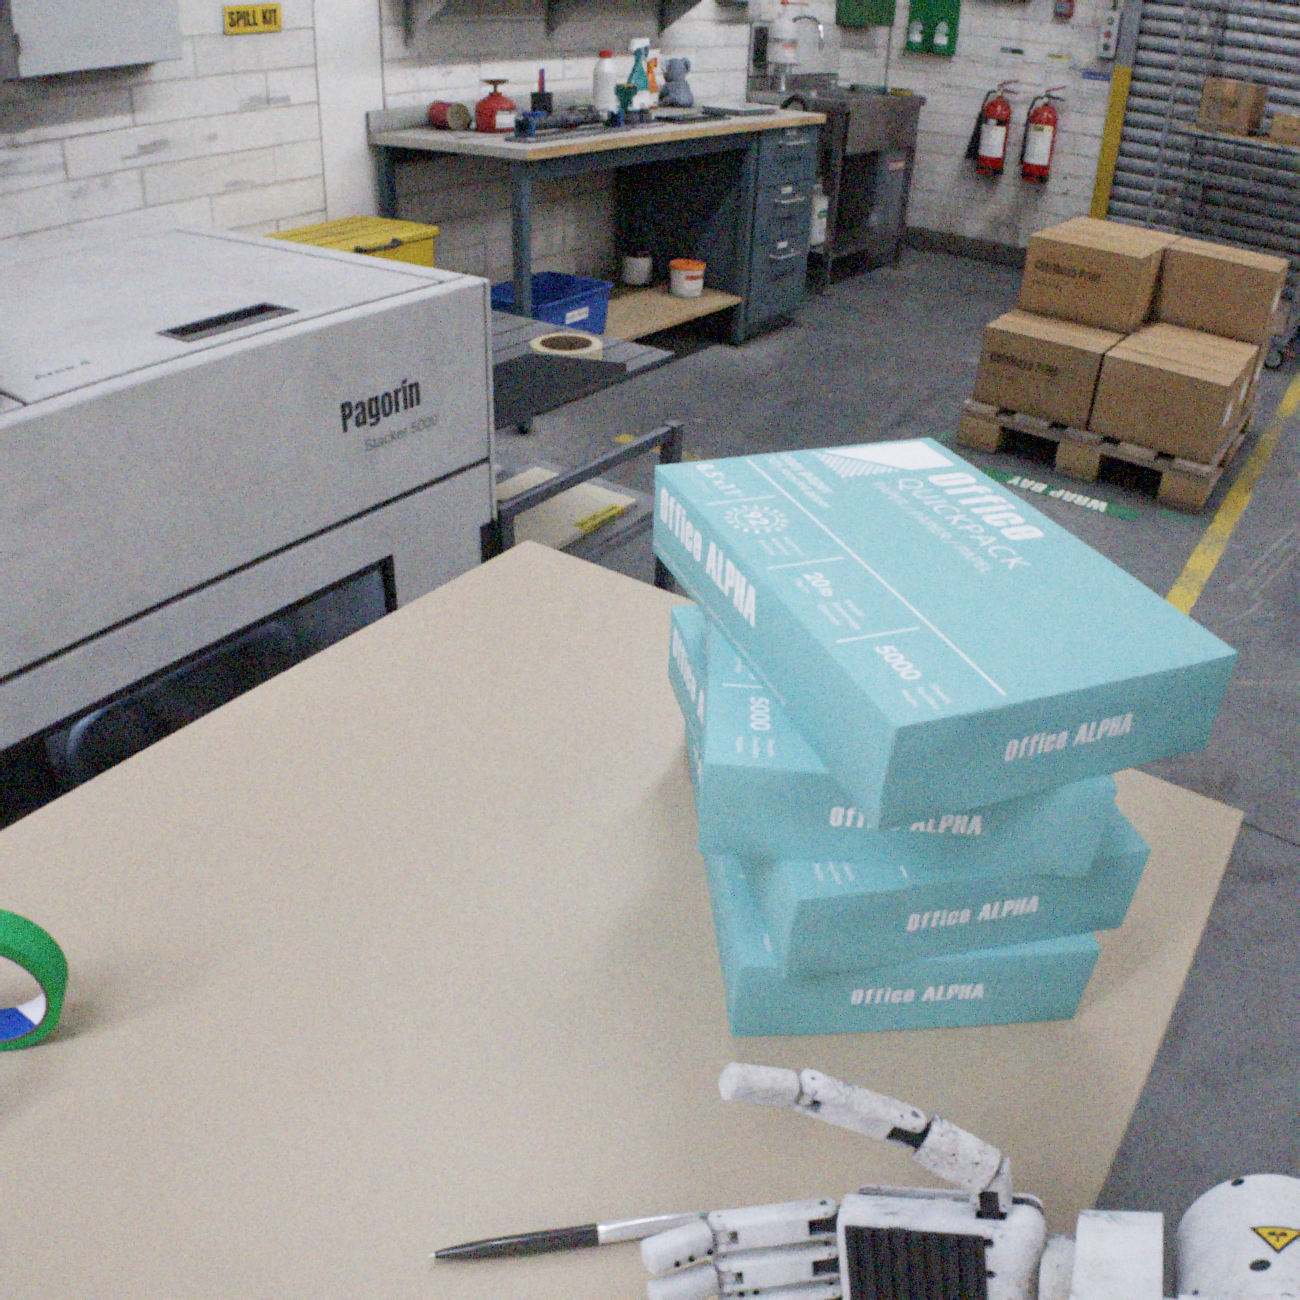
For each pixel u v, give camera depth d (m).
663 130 3.477
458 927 0.696
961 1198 0.439
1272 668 2.437
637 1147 0.565
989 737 0.504
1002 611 0.568
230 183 3.026
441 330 1.156
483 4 3.507
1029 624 0.557
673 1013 0.643
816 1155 0.562
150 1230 0.509
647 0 4.144
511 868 0.744
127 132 2.712
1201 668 0.533
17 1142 0.544
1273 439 3.769
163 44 2.559
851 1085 0.428
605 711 0.901
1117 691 0.519
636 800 0.807
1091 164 5.467
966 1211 0.423
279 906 0.705
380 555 1.202
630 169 4.333
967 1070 0.609
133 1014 0.624
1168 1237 1.277
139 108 2.712
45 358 0.944
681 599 1.059
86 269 1.245
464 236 3.851
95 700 0.963
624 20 4.086
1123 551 2.926
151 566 0.966
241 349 0.964
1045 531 0.652
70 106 2.559
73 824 0.762
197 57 2.786
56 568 0.887
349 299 1.104
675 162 4.210
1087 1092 0.594
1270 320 3.465
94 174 2.685
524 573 1.096
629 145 3.341
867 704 0.500
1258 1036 1.546
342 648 0.971
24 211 2.571
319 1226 0.518
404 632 0.996
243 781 0.811
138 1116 0.565
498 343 1.648
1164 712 0.543
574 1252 0.513
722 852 0.583
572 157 3.210
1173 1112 1.438
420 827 0.776
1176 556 2.914
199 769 0.821
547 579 1.086
